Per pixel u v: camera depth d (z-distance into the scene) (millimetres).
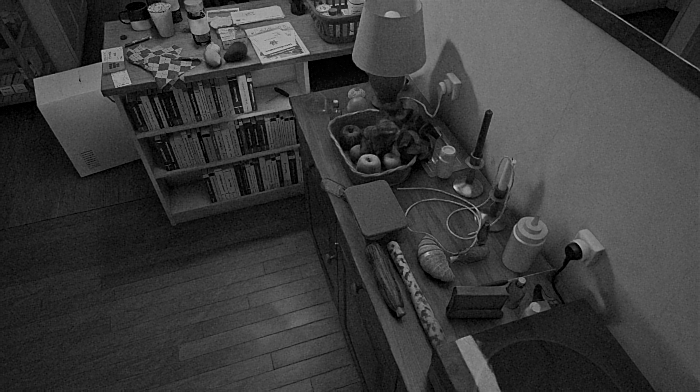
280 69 2104
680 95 741
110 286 2103
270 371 1837
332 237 1548
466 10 1286
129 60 1807
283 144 2211
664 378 910
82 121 2352
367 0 1390
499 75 1206
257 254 2221
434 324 1010
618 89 855
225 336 1937
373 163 1311
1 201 2456
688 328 829
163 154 2022
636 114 830
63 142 2376
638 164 851
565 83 982
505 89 1195
